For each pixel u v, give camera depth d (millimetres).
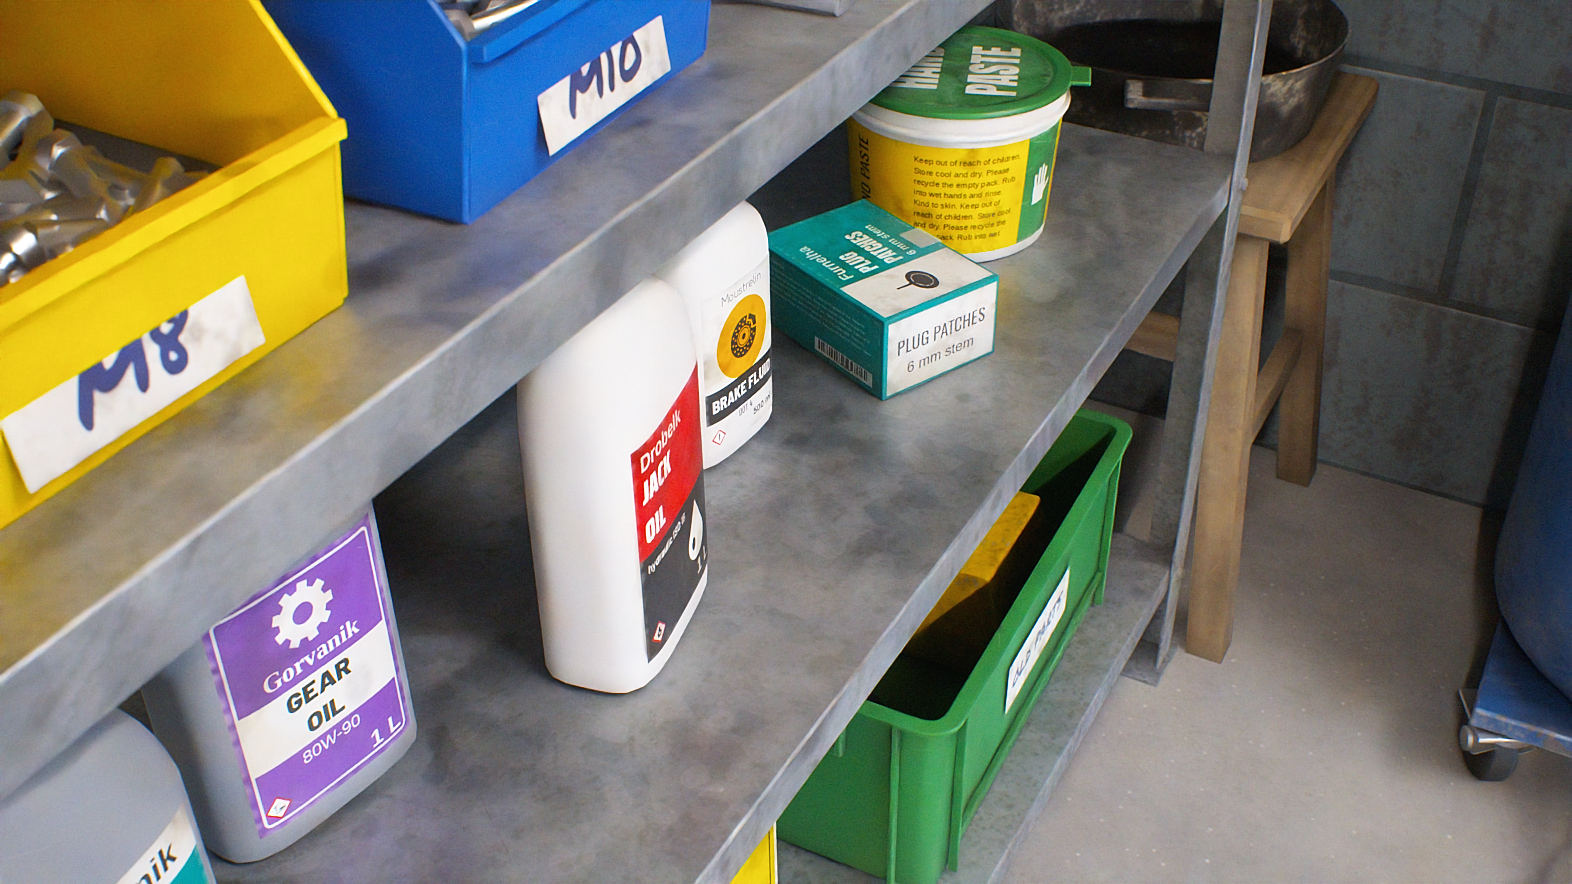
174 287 395
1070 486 1394
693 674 802
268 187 411
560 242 486
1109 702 1494
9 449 369
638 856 709
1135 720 1475
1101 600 1407
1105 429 1348
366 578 691
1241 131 1218
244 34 422
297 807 703
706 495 919
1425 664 1529
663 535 764
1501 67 1484
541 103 505
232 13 420
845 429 970
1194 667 1530
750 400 941
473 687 796
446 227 495
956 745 1107
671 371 739
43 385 370
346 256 481
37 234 397
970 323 1008
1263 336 1742
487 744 765
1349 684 1509
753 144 561
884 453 950
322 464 409
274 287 429
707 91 575
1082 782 1415
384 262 478
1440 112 1532
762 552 878
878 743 1099
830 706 784
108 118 469
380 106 482
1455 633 1563
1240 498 1467
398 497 920
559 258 479
